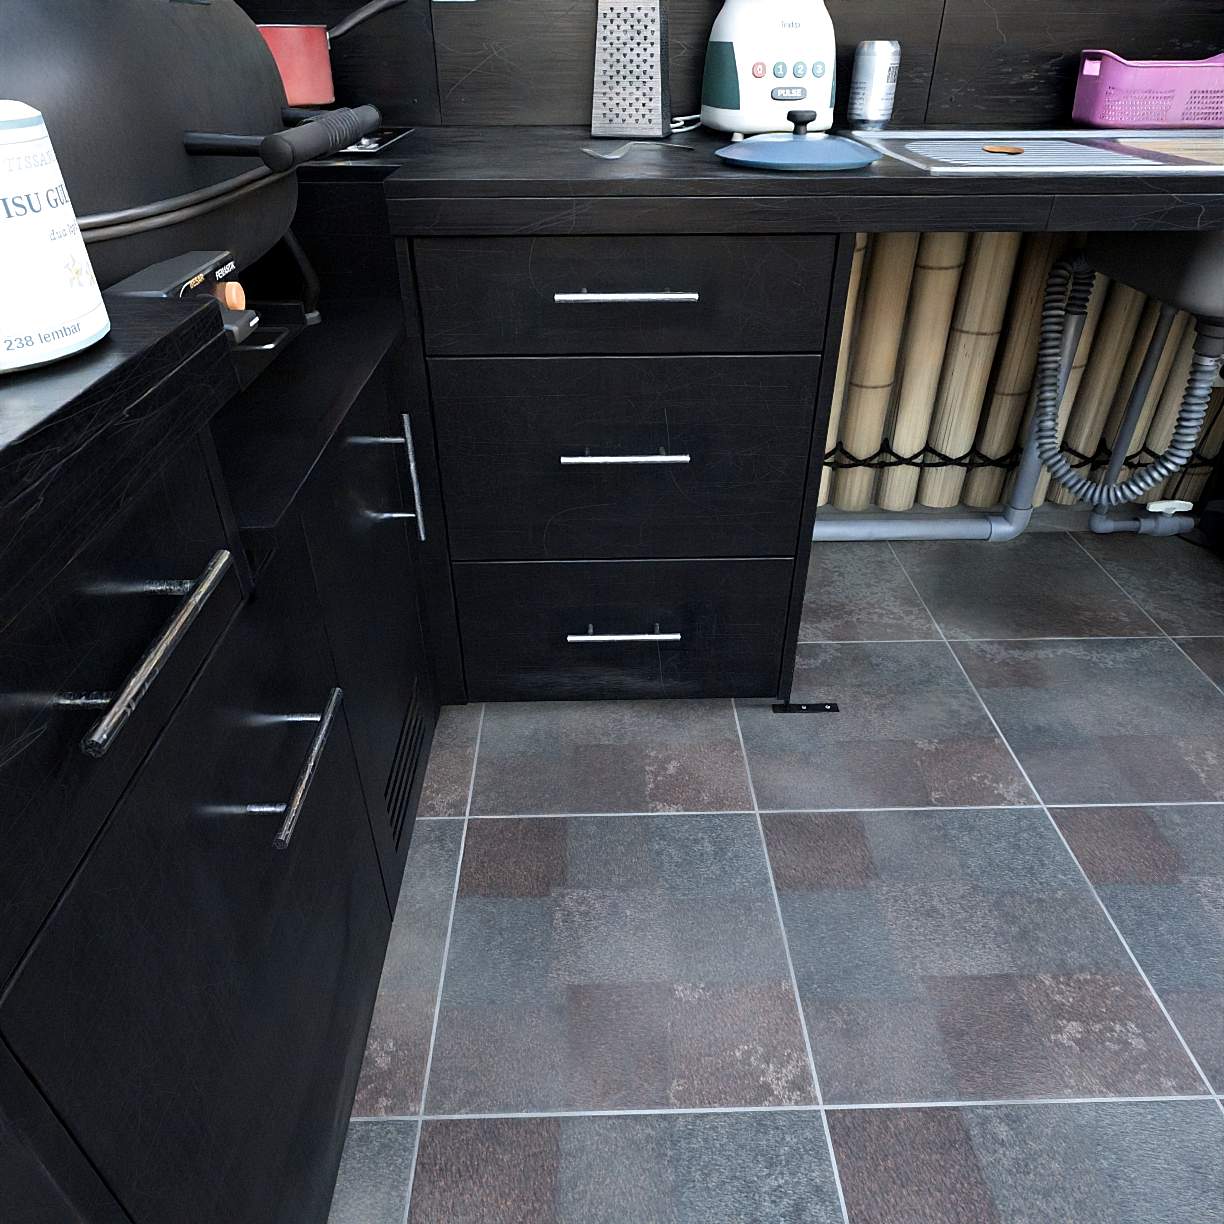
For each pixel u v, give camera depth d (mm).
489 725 1354
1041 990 978
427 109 1420
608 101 1233
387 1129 855
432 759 1290
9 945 355
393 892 1016
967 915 1061
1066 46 1393
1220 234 1057
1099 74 1322
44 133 379
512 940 1033
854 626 1578
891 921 1054
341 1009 806
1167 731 1340
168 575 492
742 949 1022
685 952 1019
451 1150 838
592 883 1102
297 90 1129
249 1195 591
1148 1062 909
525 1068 905
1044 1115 865
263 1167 616
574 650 1293
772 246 984
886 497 1885
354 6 1341
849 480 1856
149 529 471
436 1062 910
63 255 389
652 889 1094
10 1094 354
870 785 1244
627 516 1170
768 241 981
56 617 389
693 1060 912
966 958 1012
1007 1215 792
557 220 935
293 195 866
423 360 1046
